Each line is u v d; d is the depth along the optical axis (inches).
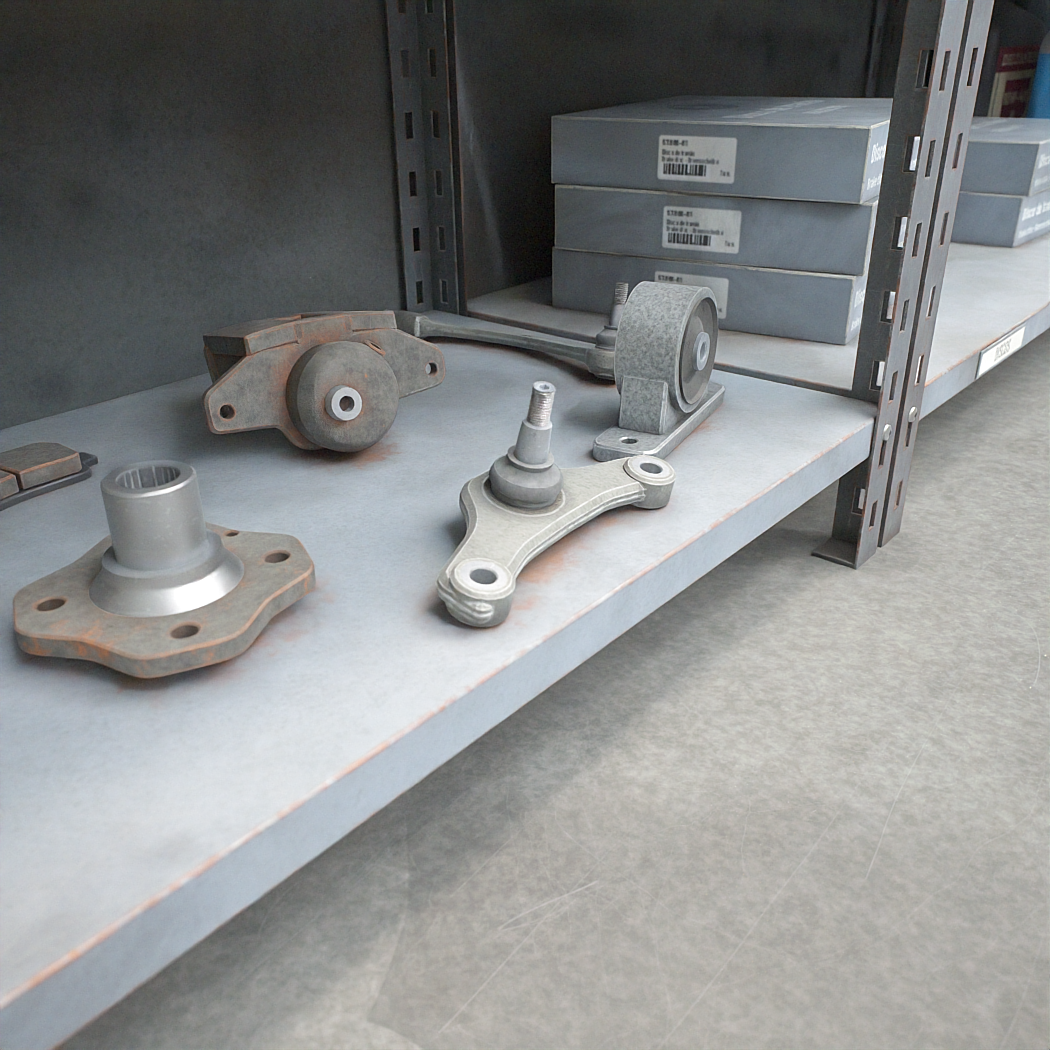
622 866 19.77
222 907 13.99
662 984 17.38
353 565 20.95
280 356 25.08
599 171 36.75
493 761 22.61
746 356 33.61
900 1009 16.94
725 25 50.46
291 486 24.60
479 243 41.34
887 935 18.27
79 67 27.70
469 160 39.65
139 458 26.31
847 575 29.96
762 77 54.46
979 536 32.10
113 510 17.42
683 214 35.65
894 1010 16.92
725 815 21.00
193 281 31.96
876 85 64.41
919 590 29.13
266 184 33.03
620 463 23.23
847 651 26.37
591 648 19.77
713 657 26.19
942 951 17.96
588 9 42.52
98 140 28.59
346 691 16.99
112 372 30.74
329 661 17.80
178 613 17.65
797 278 34.46
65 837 14.06
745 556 31.10
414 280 38.71
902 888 19.23
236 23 30.78
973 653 26.23
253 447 26.91
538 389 19.97
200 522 18.18
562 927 18.47
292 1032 16.68
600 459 25.64
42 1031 12.28
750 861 19.86
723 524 22.76
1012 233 47.87
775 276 34.82
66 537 22.29
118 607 17.67
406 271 38.28
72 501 23.97
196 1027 16.80
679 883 19.37
